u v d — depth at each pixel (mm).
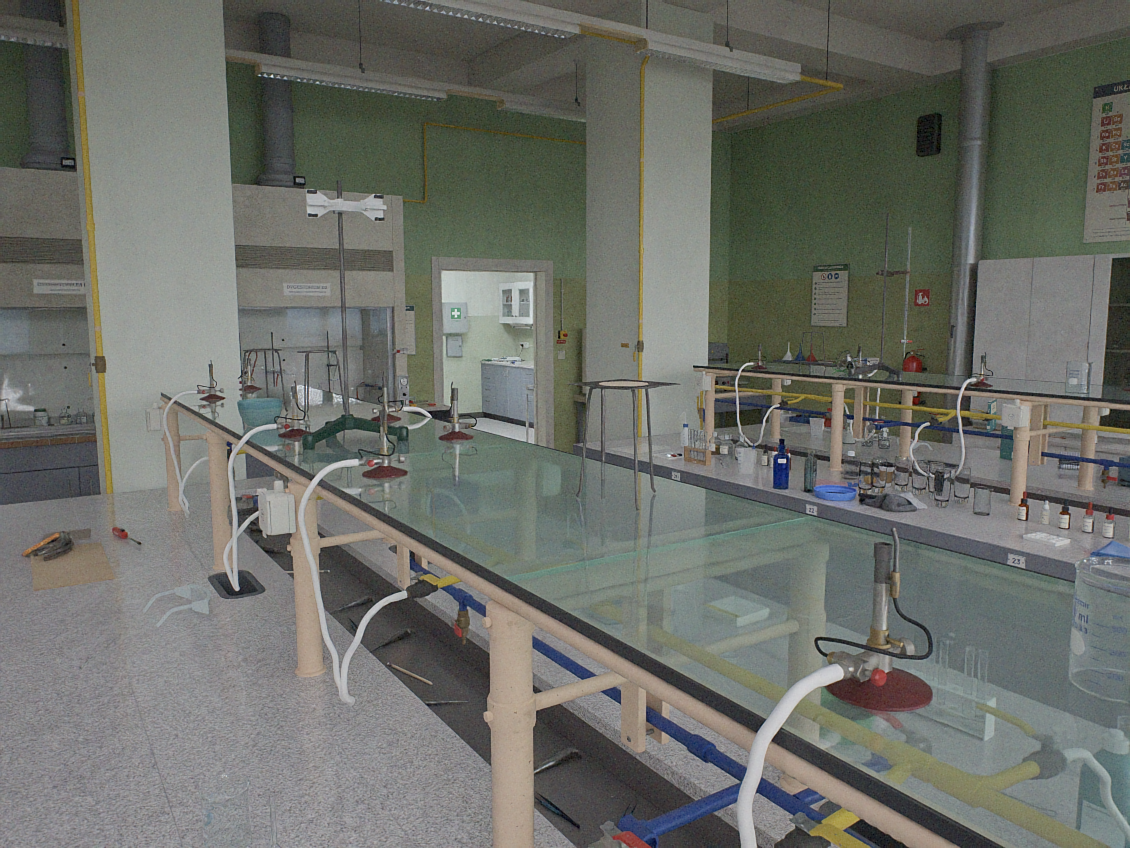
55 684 1860
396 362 6514
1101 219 6161
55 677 1896
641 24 5196
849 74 6914
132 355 3849
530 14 4359
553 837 1319
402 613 2575
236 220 5770
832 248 8206
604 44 5518
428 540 1275
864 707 731
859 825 1414
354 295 6277
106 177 3718
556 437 8380
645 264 5406
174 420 3436
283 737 1630
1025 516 3269
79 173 4044
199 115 3896
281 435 2299
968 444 6550
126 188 3765
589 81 5685
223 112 3951
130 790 1449
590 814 1548
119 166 3741
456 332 12921
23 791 1445
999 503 3566
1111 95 6044
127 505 3568
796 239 8571
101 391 3765
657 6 5247
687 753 1568
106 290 3764
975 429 6583
